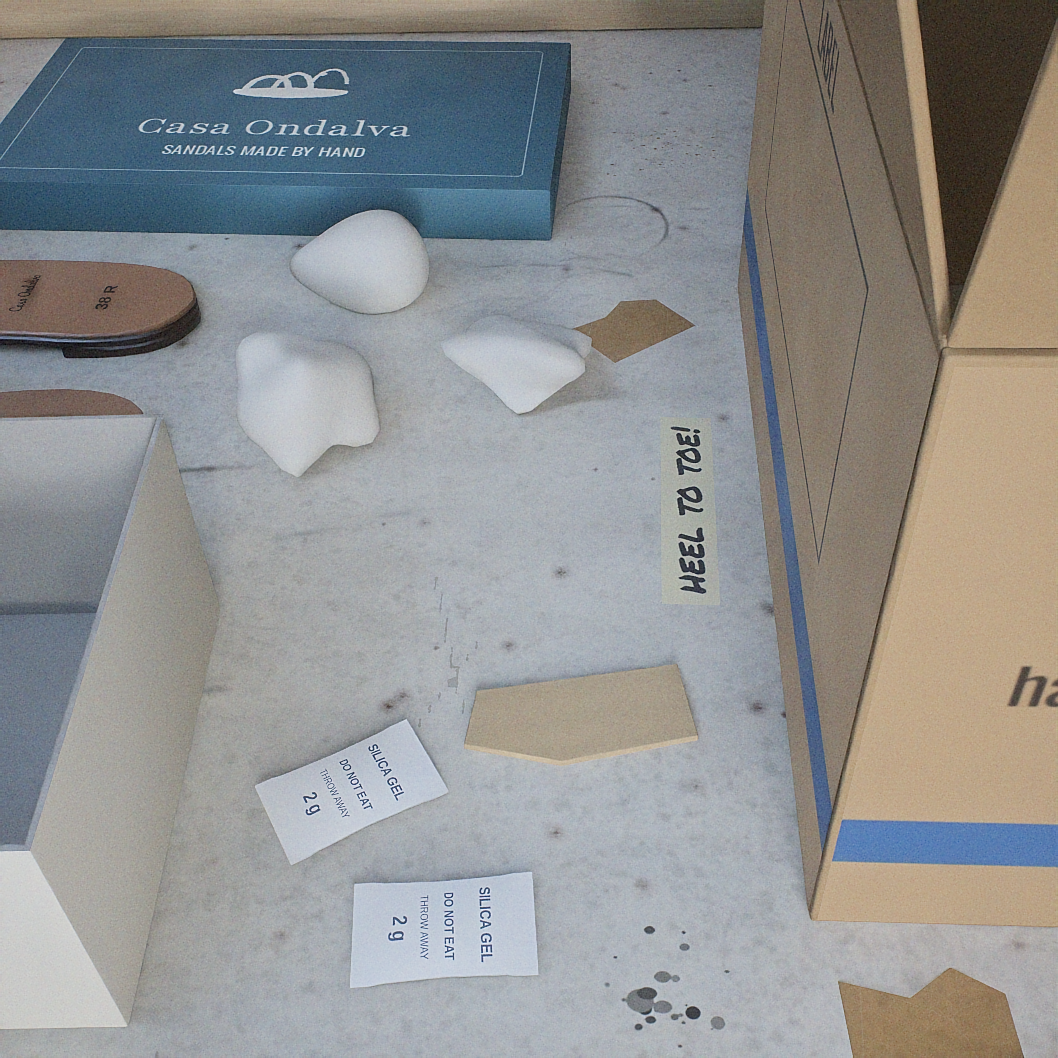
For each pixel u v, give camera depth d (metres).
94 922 0.356
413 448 0.562
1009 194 0.214
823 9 0.392
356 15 0.849
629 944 0.396
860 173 0.332
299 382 0.526
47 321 0.613
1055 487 0.270
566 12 0.843
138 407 0.566
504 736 0.449
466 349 0.570
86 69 0.765
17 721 0.461
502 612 0.494
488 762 0.445
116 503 0.457
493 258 0.666
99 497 0.454
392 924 0.399
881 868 0.376
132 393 0.595
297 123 0.711
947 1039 0.373
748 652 0.477
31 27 0.860
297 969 0.394
